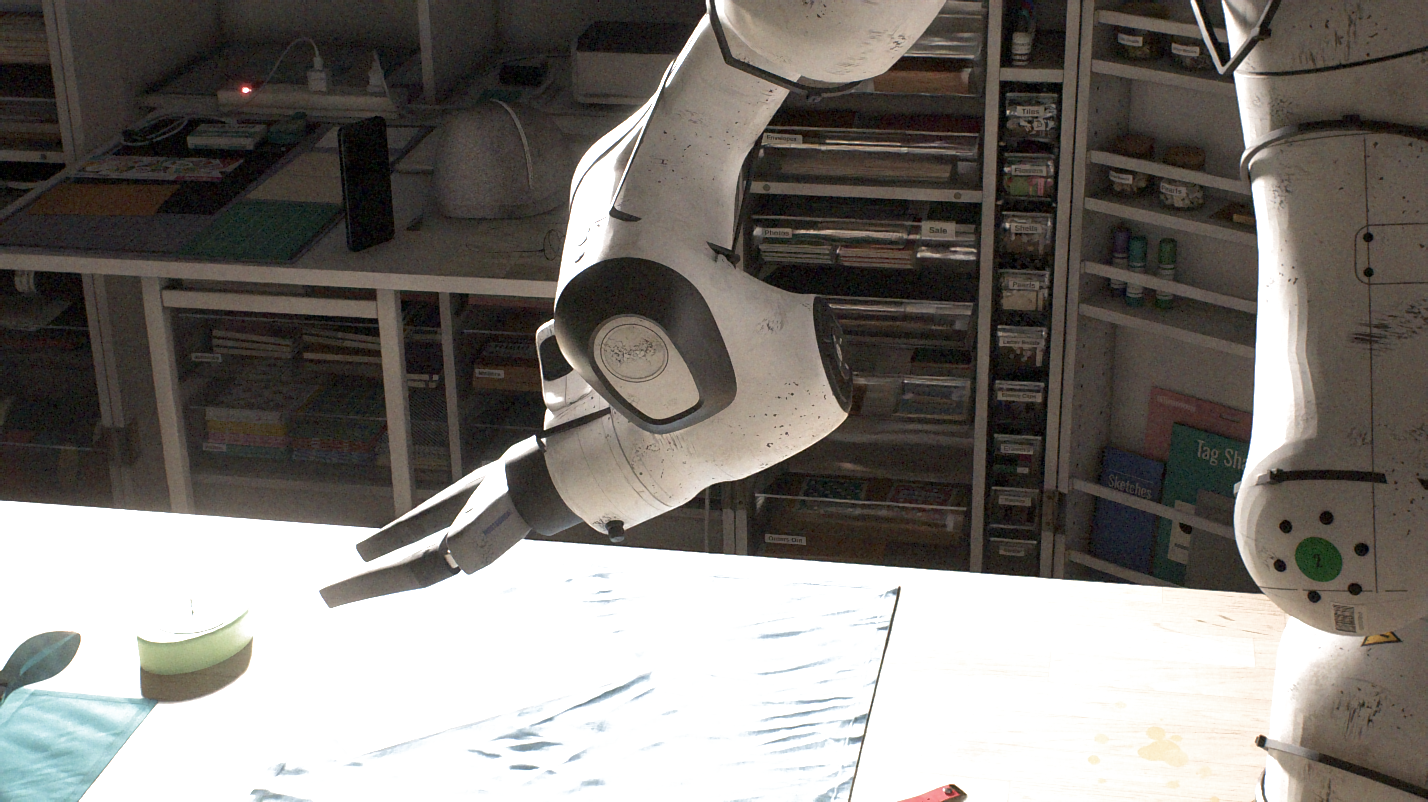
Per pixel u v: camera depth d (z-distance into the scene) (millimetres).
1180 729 1431
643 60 3292
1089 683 1486
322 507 3728
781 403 1202
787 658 1522
